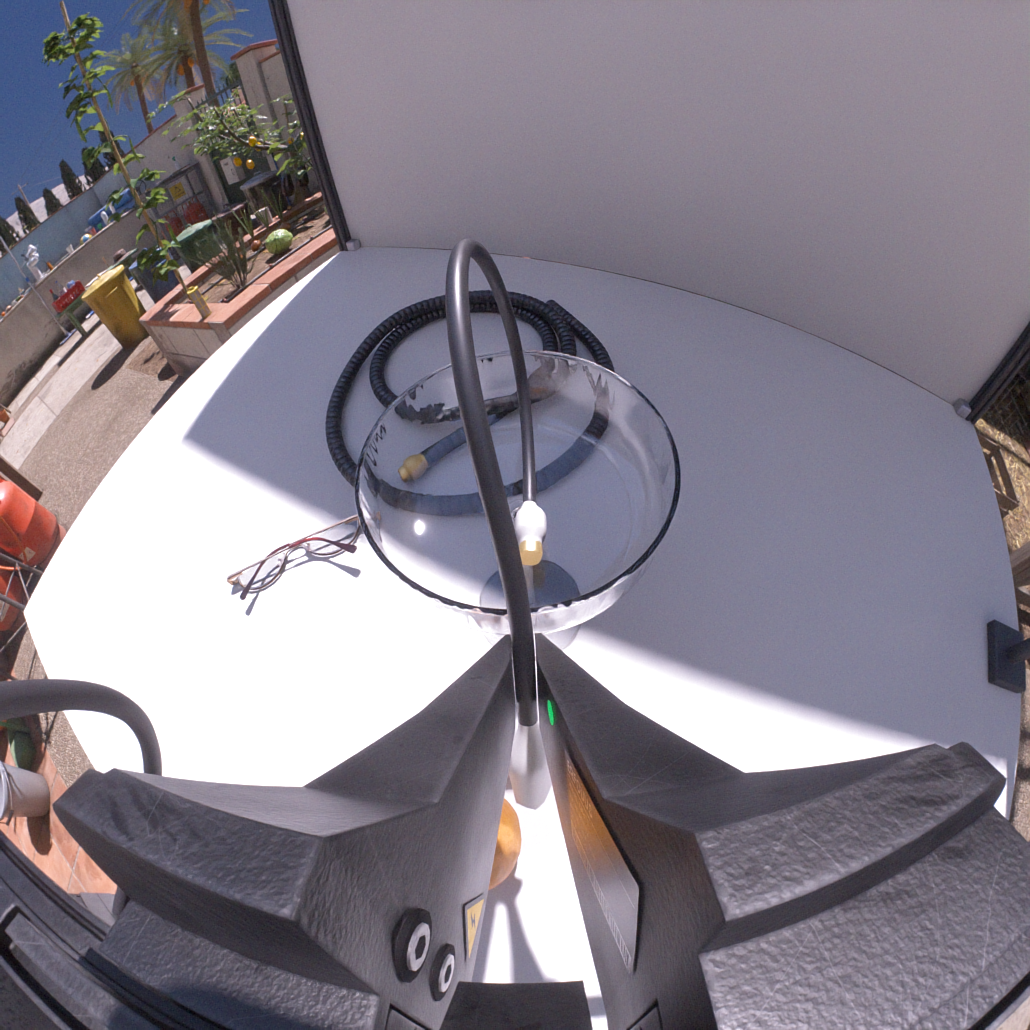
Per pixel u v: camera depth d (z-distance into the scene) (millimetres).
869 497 291
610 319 430
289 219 1952
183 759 210
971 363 296
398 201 510
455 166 434
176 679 243
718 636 246
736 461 318
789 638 239
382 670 249
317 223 1852
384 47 291
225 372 446
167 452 378
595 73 275
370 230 576
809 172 267
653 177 359
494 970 144
